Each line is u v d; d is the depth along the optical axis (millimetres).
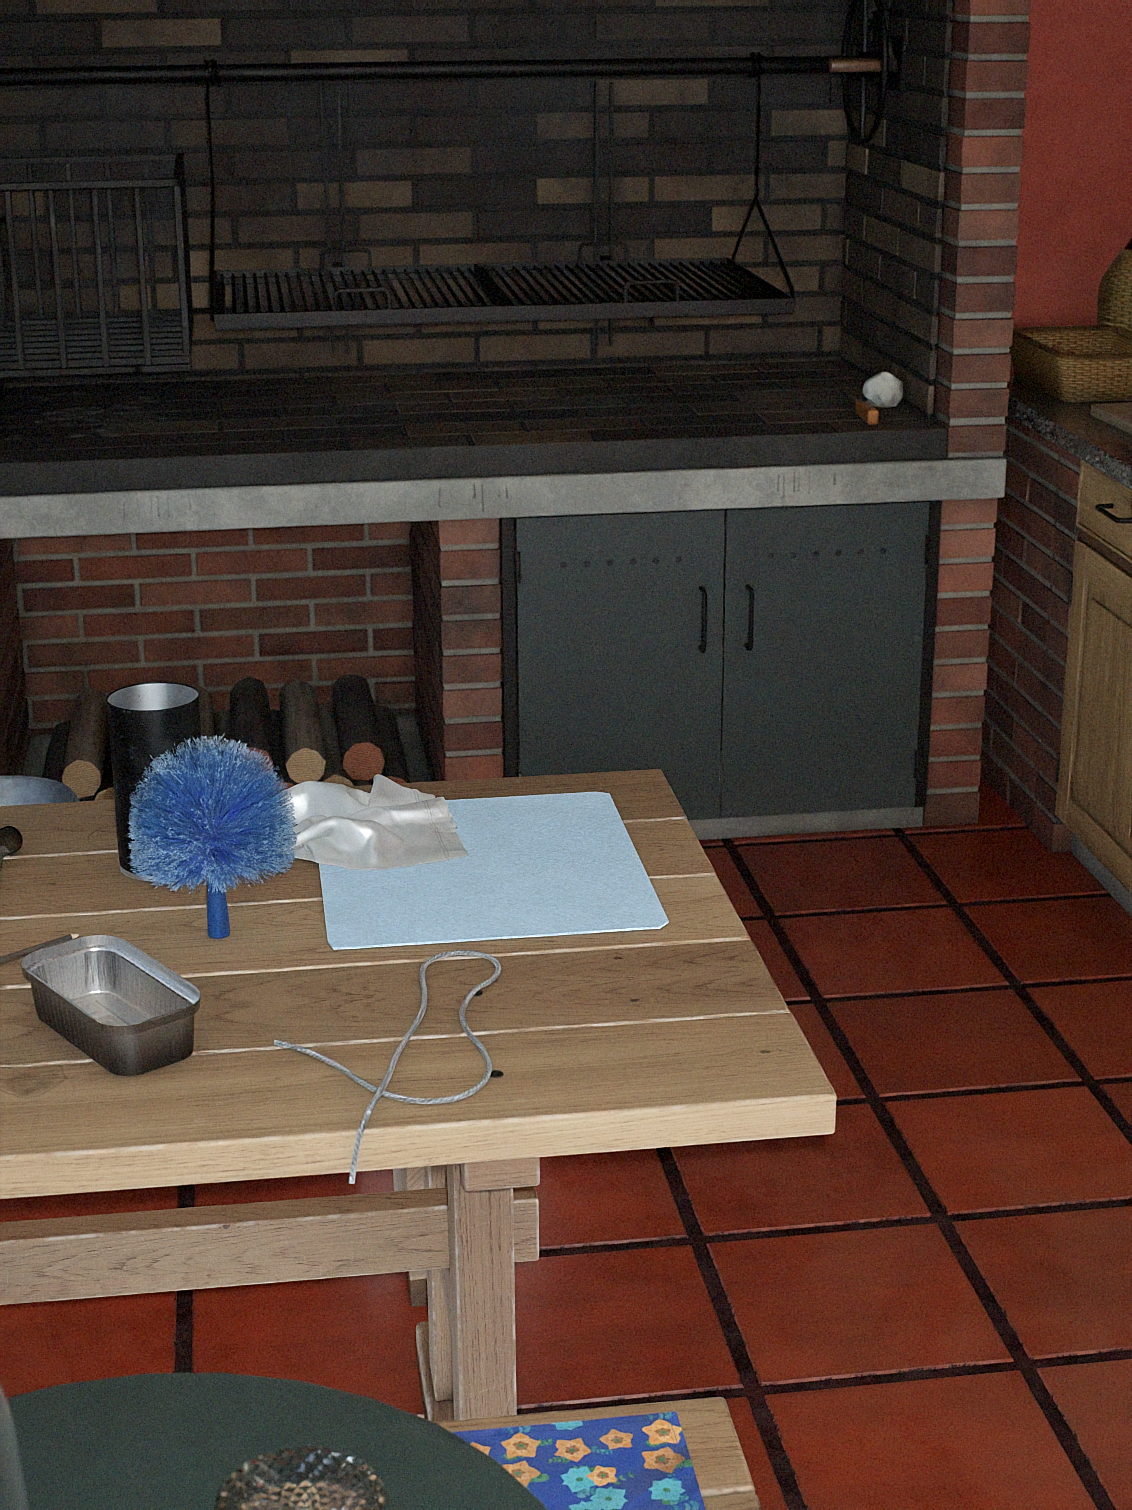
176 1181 1962
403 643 5156
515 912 2403
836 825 4651
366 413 4533
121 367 4264
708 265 4814
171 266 4798
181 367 4280
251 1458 1621
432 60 4733
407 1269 2497
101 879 2501
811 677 4506
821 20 4823
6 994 2230
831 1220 3249
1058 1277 3106
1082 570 4286
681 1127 2018
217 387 4816
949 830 4668
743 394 4705
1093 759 4292
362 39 4699
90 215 4742
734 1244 3191
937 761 4641
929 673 4550
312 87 4716
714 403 4612
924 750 4606
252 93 4702
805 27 4824
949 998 3925
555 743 4473
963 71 4155
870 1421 2807
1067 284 5224
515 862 2532
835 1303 3051
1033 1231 3217
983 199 4224
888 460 4370
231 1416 1667
